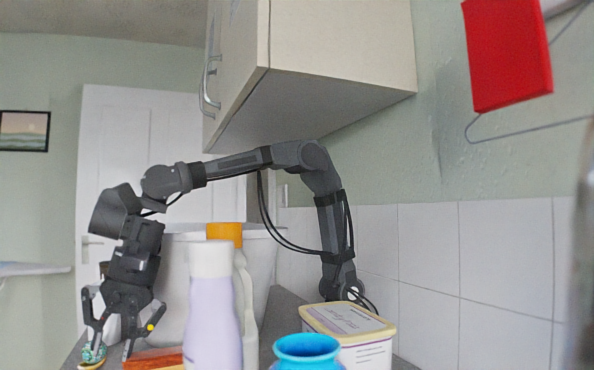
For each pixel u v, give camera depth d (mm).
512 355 393
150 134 2080
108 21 1913
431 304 541
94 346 459
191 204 2156
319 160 632
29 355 1781
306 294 1034
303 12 513
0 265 1592
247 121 781
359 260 756
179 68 2294
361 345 448
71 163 1985
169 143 2132
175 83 2276
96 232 466
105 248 1917
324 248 681
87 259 1864
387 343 462
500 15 337
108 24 1947
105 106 1982
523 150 402
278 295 1113
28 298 1818
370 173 734
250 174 4387
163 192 505
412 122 607
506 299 410
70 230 1953
